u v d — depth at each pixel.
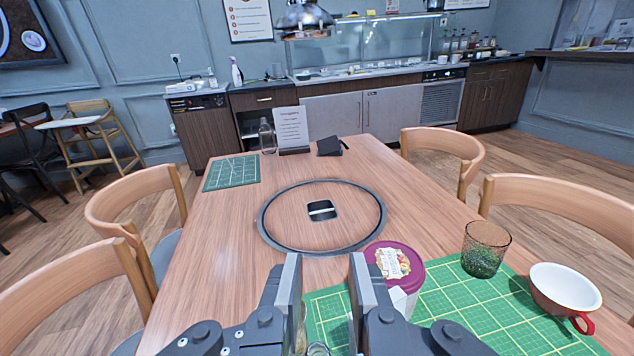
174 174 1.118
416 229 0.675
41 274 0.584
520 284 0.506
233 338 0.080
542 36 2.798
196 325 0.079
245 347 0.072
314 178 0.971
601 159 2.426
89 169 2.710
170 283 0.578
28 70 2.442
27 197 2.629
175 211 2.184
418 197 0.806
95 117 2.407
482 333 0.430
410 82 2.652
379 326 0.078
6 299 0.529
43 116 2.631
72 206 2.394
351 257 0.117
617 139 2.346
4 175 2.783
